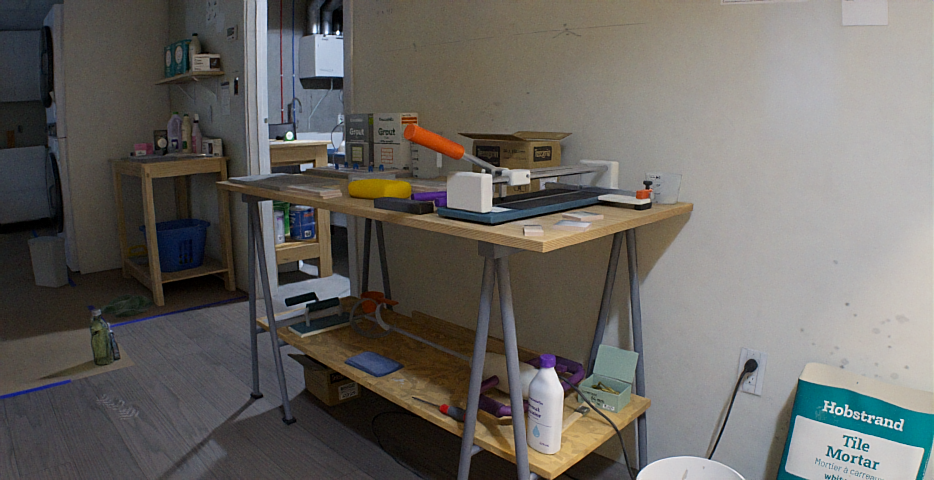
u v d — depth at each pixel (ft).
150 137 12.867
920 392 3.446
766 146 4.157
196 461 5.334
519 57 5.695
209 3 10.852
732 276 4.491
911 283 3.508
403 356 5.729
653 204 4.500
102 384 6.816
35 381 6.681
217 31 10.671
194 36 10.936
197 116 11.246
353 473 5.328
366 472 5.354
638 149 4.943
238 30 9.989
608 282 4.991
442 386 5.079
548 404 3.895
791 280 4.148
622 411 4.569
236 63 10.172
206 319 9.472
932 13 3.152
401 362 5.584
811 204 3.971
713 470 3.986
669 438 5.066
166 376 7.210
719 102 4.371
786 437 4.279
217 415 6.293
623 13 4.833
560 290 5.743
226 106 10.661
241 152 10.404
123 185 12.540
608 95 5.069
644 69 4.785
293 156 11.306
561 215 3.989
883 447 3.356
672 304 4.906
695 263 4.709
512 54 5.750
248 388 7.024
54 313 9.367
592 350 5.199
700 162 4.561
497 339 5.849
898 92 3.413
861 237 3.735
